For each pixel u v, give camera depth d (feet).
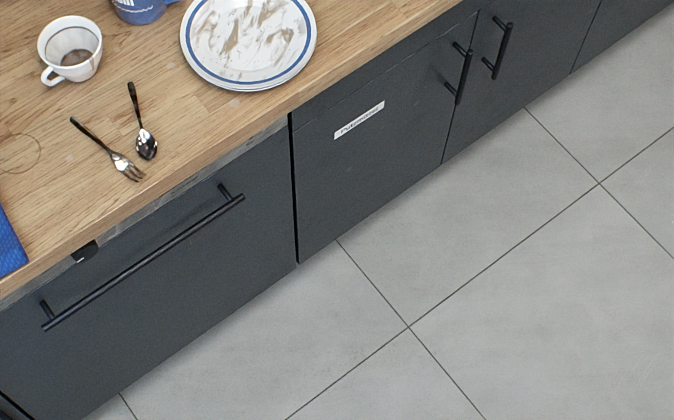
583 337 6.979
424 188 7.506
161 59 4.459
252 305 7.078
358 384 6.821
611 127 7.753
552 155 7.638
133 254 4.861
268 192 5.361
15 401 5.308
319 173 5.646
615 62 8.029
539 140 7.698
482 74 6.140
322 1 4.609
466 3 5.159
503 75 6.411
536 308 7.075
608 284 7.160
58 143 4.262
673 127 7.760
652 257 7.257
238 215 5.336
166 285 5.433
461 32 5.412
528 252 7.271
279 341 6.958
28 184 4.172
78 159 4.227
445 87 5.897
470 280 7.174
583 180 7.541
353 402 6.764
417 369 6.870
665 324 7.024
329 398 6.776
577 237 7.327
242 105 4.352
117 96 4.370
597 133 7.728
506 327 7.010
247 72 4.360
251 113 4.333
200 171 4.642
